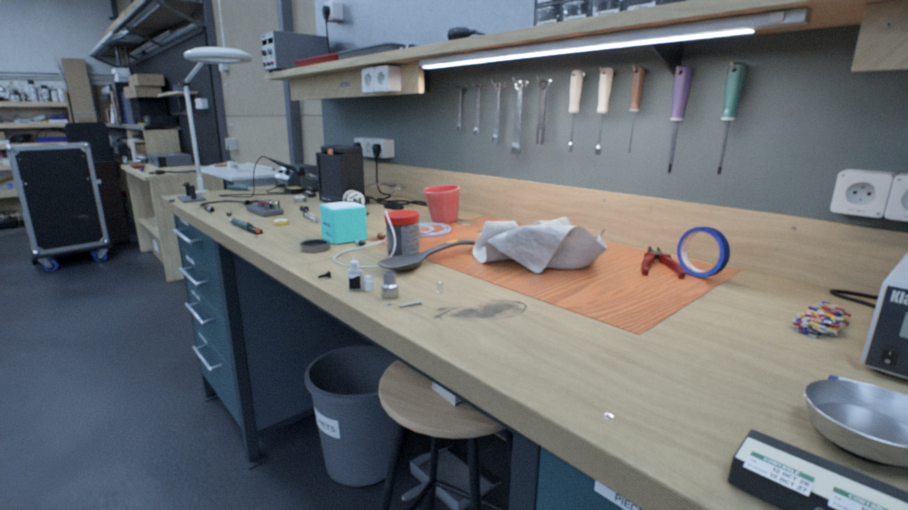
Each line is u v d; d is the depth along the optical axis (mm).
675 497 390
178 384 2158
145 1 3164
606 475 440
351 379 1743
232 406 1692
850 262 818
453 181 1568
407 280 889
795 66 839
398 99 1737
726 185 964
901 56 603
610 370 574
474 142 1485
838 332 672
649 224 1086
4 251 4289
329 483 1577
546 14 1055
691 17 730
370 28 1785
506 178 1410
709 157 978
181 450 1728
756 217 917
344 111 2040
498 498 1516
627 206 1119
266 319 1589
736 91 878
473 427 858
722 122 947
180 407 1986
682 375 562
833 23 757
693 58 965
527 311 748
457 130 1533
